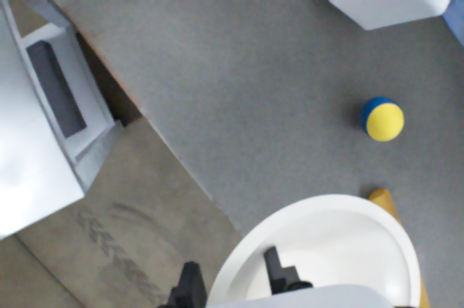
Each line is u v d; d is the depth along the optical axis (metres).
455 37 0.509
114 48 0.408
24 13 1.109
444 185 0.545
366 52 0.478
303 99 0.468
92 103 1.011
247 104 0.453
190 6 0.419
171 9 0.415
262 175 0.472
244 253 0.167
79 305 1.313
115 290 1.336
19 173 0.399
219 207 0.466
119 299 1.345
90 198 1.264
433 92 0.513
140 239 1.327
